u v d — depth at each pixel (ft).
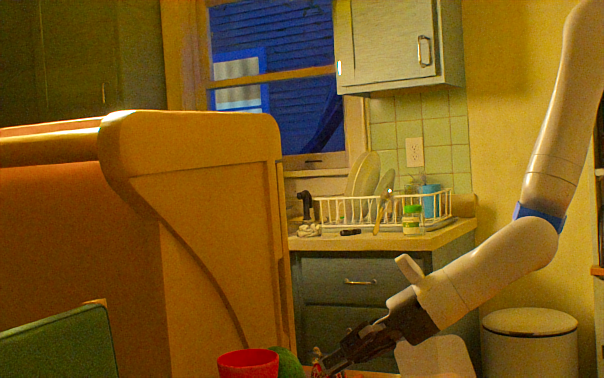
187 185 5.129
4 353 3.736
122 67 9.794
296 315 7.695
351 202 8.070
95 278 5.288
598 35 3.060
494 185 8.456
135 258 5.101
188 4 10.685
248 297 5.870
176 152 4.933
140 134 4.576
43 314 5.562
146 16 10.315
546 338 7.282
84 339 4.291
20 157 4.985
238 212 5.782
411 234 7.117
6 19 10.788
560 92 3.106
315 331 7.525
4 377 3.692
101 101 9.944
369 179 8.056
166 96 10.663
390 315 3.139
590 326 8.050
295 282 7.674
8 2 10.744
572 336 7.416
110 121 4.549
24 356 3.839
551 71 8.067
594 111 3.063
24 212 5.561
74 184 5.302
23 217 5.570
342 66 8.143
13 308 5.708
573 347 7.428
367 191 8.089
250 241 5.943
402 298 3.161
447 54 7.806
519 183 8.317
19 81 10.744
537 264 2.971
